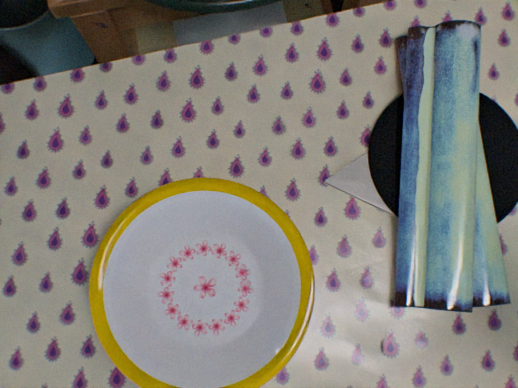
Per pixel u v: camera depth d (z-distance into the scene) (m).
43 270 0.570
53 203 0.584
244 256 0.570
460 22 0.568
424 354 0.561
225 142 0.599
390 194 0.580
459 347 0.562
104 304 0.521
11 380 0.550
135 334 0.531
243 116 0.605
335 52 0.621
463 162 0.546
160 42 1.329
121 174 0.591
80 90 0.607
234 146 0.598
